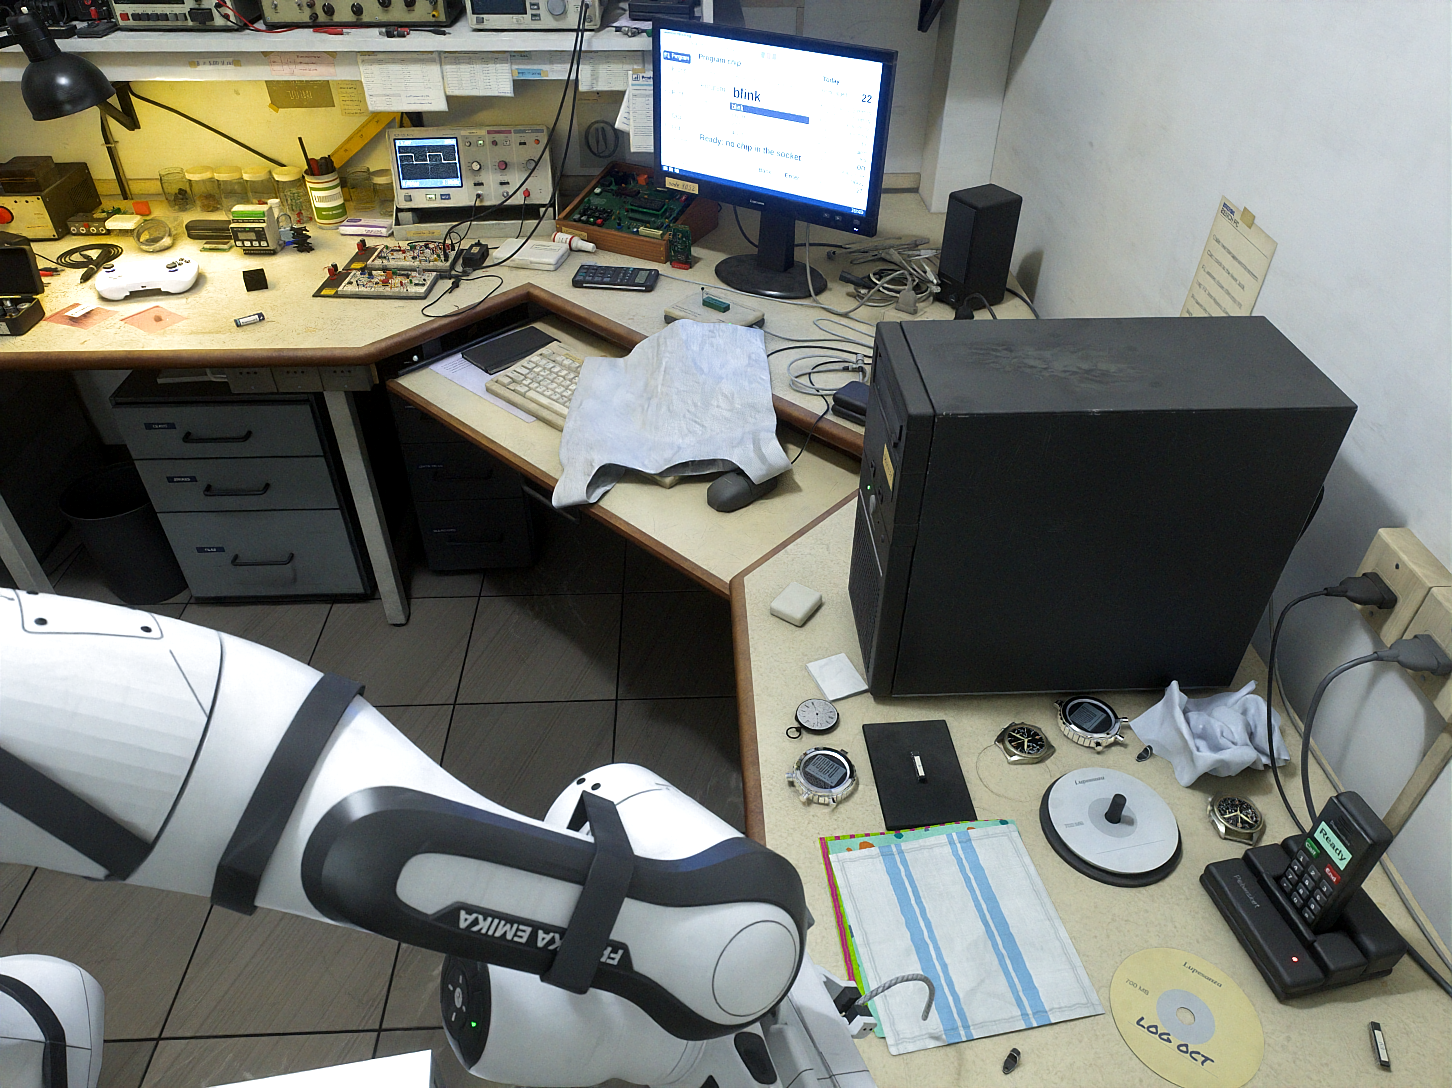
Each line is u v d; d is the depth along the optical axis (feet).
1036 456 2.931
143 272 6.189
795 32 7.069
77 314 5.886
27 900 5.645
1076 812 3.160
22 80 5.555
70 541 8.193
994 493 3.009
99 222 6.885
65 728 1.210
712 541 4.784
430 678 7.013
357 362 5.680
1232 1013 2.707
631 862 1.485
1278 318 3.779
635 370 5.765
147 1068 4.940
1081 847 3.059
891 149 7.605
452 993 1.781
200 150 7.391
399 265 6.503
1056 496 3.027
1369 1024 2.672
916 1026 2.666
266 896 1.356
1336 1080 2.575
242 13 5.981
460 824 1.378
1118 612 3.343
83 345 5.678
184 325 5.883
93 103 5.631
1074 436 2.893
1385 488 3.217
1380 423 3.234
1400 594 3.021
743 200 6.037
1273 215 3.797
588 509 4.997
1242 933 2.849
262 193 7.555
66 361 5.600
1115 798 3.087
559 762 6.441
